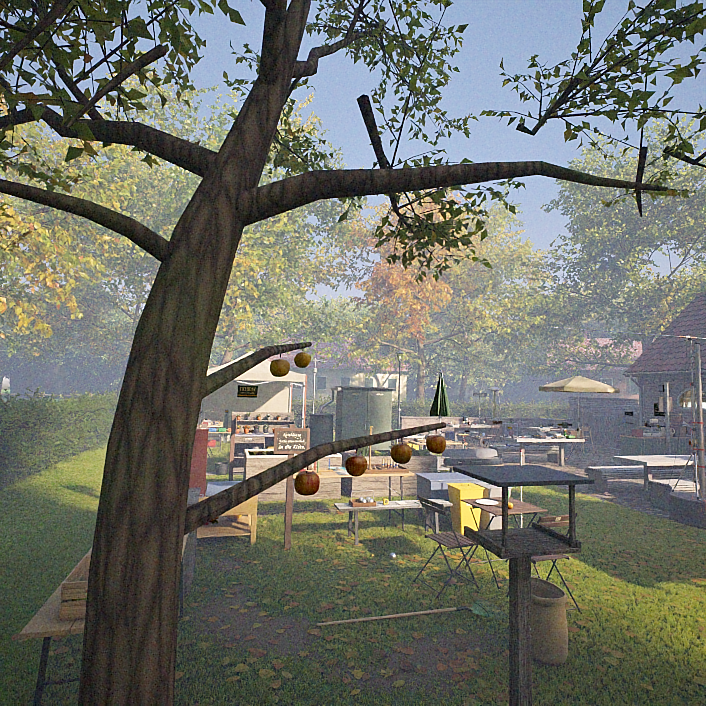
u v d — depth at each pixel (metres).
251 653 3.239
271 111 1.283
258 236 20.270
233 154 1.209
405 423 18.078
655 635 3.607
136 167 31.251
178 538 1.017
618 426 17.525
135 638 0.932
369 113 1.311
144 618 0.944
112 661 0.918
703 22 1.085
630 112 1.226
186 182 27.899
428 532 6.093
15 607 3.815
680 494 7.291
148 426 0.992
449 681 3.002
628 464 12.321
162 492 0.987
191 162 1.272
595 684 3.014
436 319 49.952
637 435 12.162
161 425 1.003
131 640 0.927
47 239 14.523
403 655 3.284
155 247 1.074
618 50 1.436
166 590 0.983
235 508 5.483
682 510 6.964
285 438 5.461
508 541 2.089
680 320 17.347
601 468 9.272
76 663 3.060
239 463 10.408
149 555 0.958
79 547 5.272
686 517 6.906
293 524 6.317
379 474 6.197
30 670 2.965
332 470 6.293
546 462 13.084
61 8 0.919
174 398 1.027
